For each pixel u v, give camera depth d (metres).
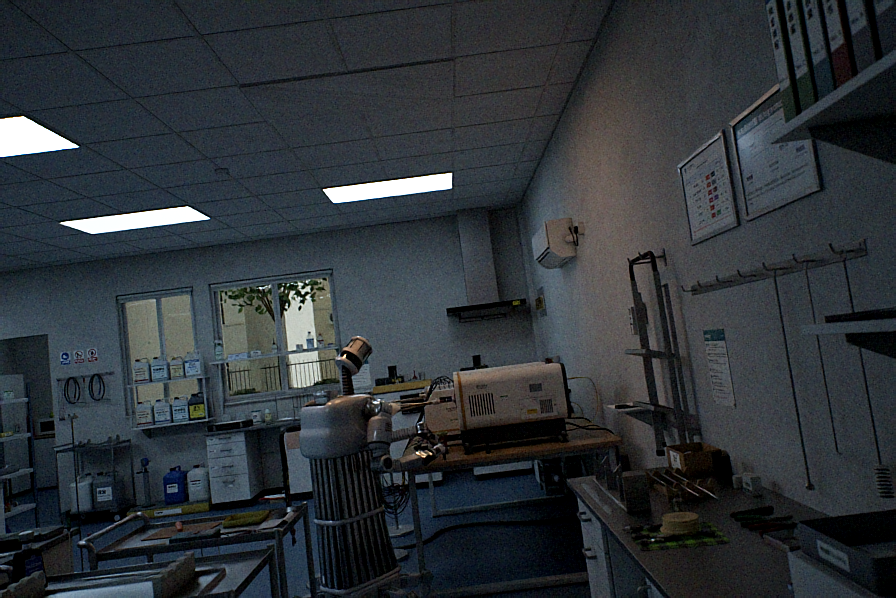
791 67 1.382
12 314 8.245
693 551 1.812
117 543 2.509
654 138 3.074
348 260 8.234
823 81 1.270
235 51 3.431
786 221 2.011
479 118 4.890
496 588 3.921
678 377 2.980
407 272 8.210
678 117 2.755
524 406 4.127
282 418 8.087
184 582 1.966
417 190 6.728
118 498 7.705
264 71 3.698
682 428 2.973
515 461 3.980
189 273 8.252
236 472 7.485
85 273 8.273
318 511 3.516
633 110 3.328
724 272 2.497
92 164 4.839
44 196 5.451
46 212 5.917
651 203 3.232
